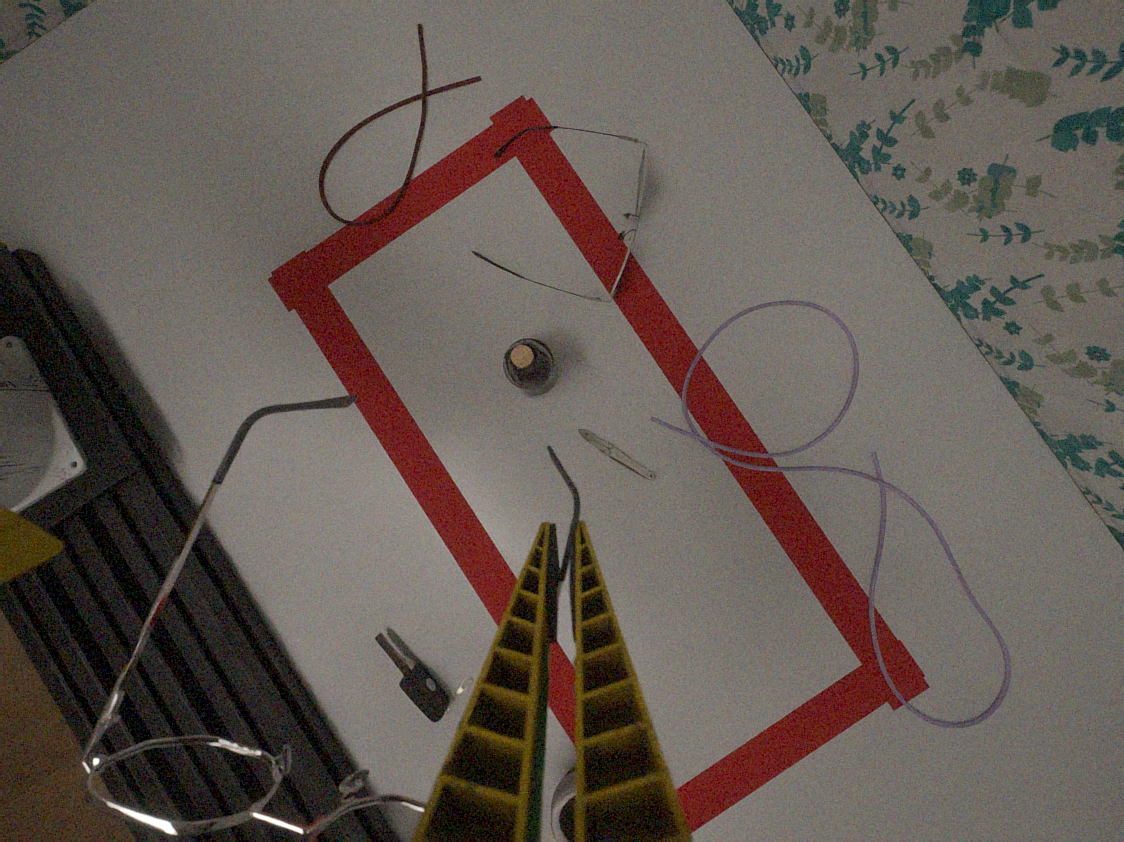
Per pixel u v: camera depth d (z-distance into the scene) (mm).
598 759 96
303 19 424
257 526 408
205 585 374
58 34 430
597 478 400
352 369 410
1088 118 249
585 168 411
